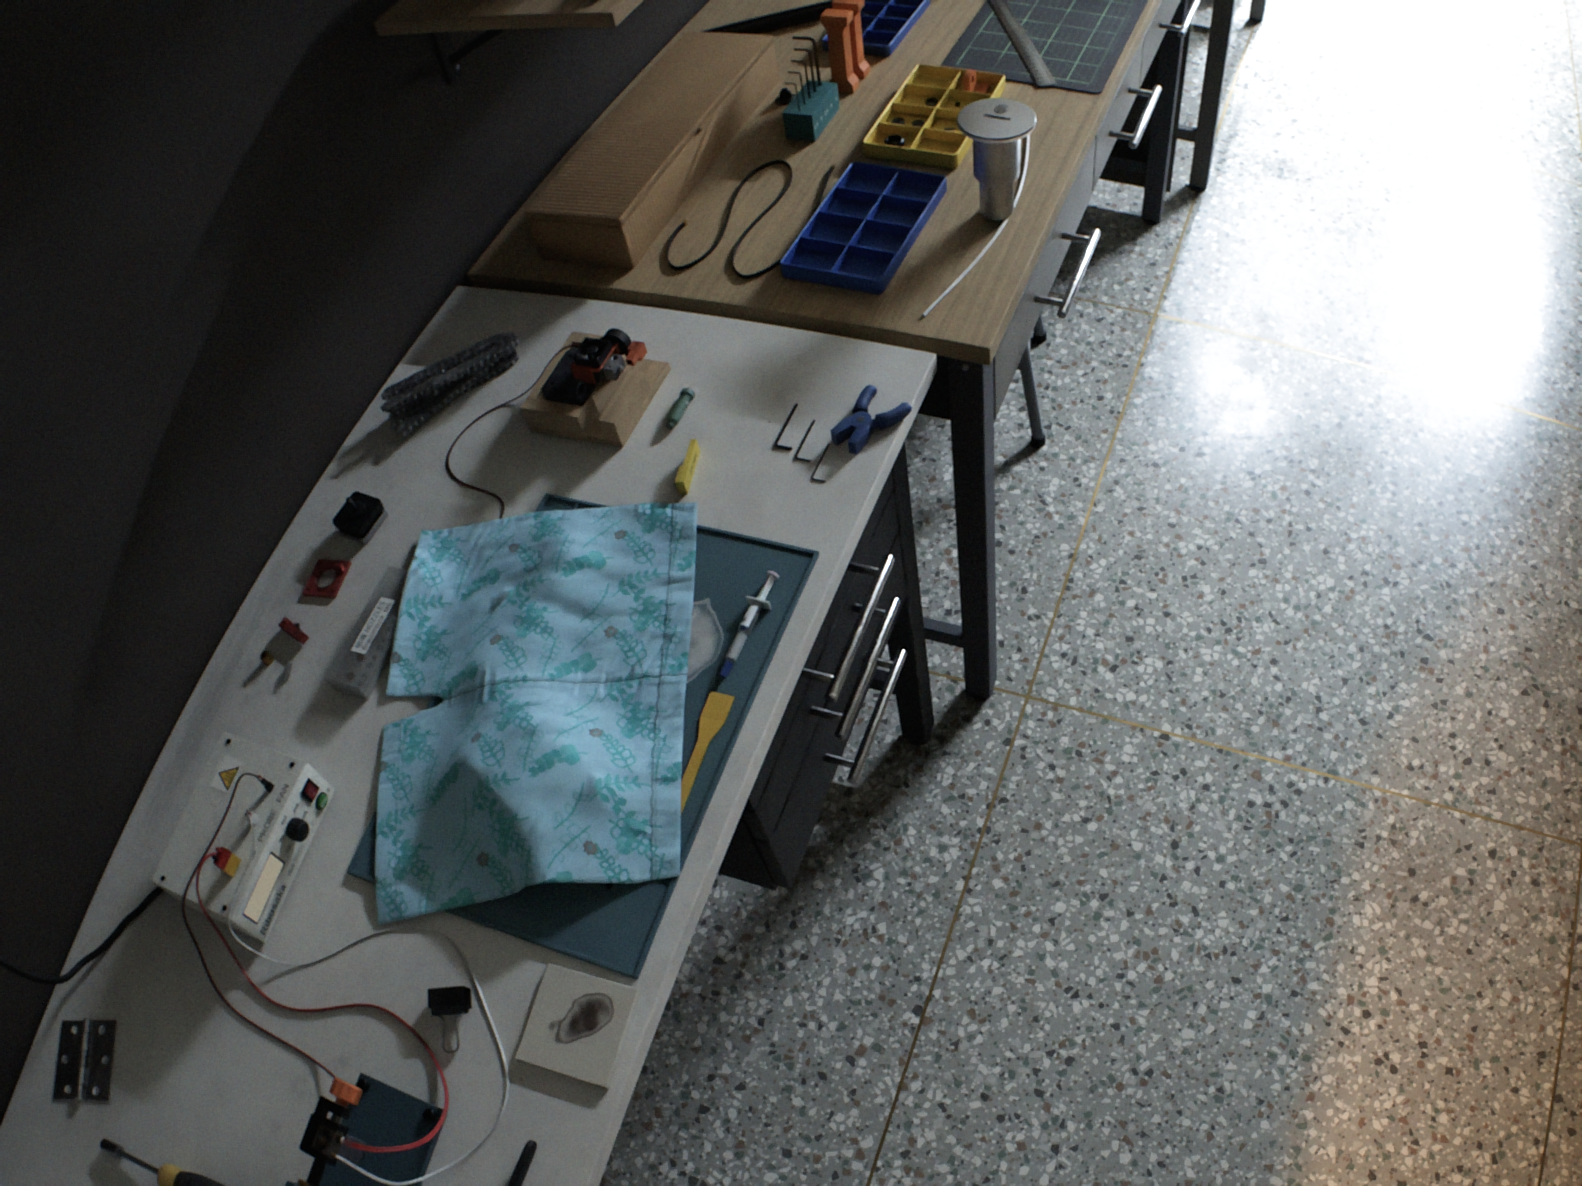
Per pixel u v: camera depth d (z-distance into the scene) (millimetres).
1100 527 2018
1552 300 2317
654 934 908
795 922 1716
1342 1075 1628
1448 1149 1582
